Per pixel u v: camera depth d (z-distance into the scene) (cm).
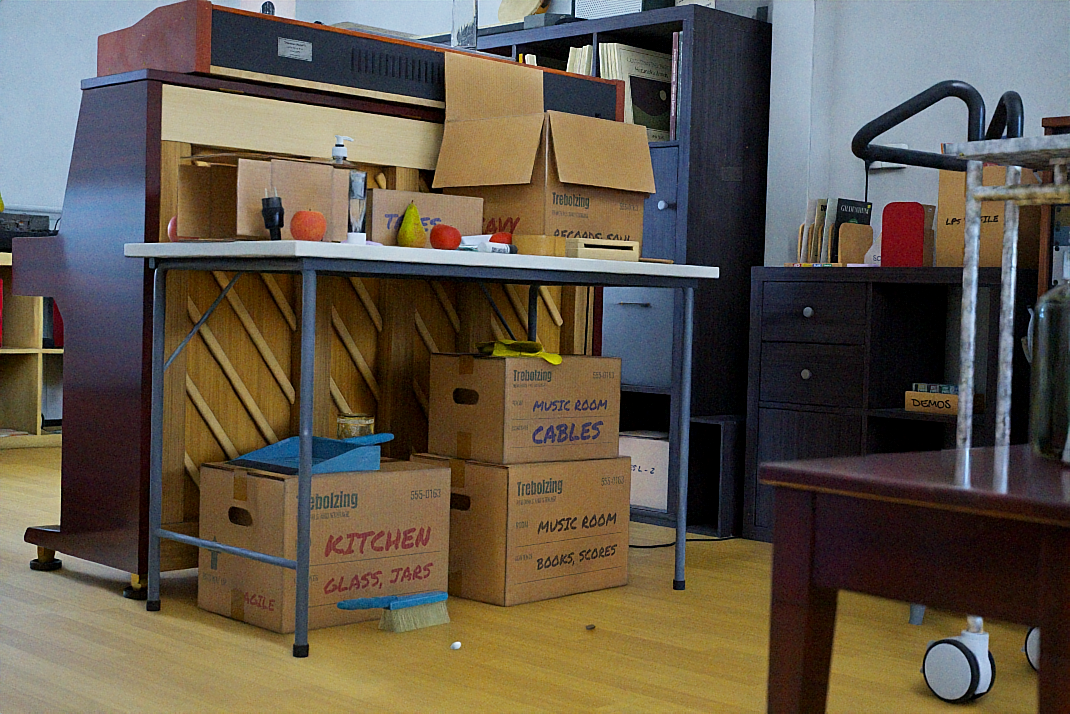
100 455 319.5
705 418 429.8
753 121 454.0
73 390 327.7
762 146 457.8
